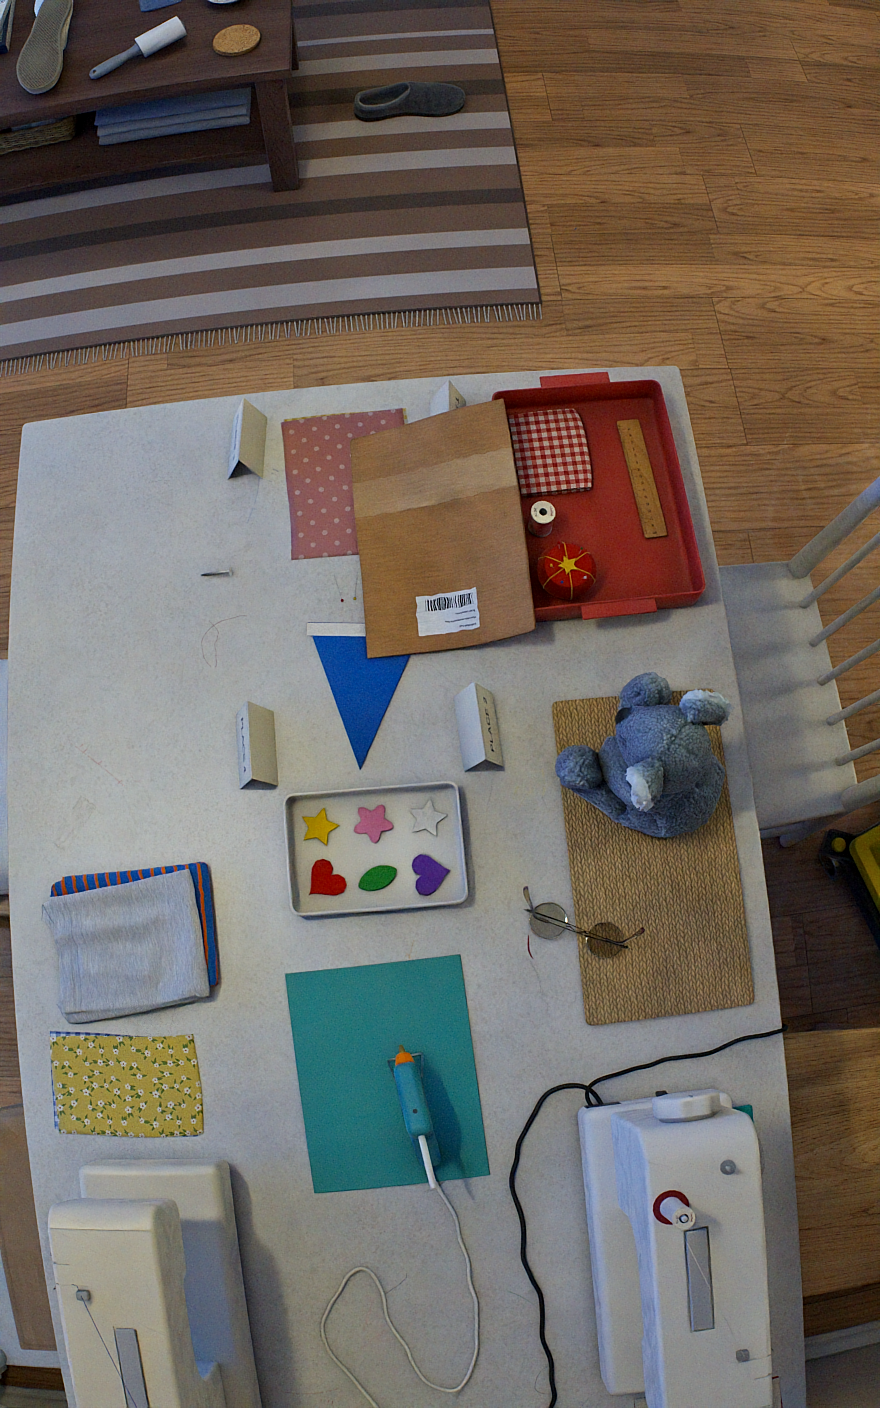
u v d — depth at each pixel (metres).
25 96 1.976
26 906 1.258
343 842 1.288
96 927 1.229
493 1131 1.209
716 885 1.286
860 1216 1.448
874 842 1.900
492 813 1.305
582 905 1.276
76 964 1.226
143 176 2.422
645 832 1.273
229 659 1.345
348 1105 1.210
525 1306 1.154
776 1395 1.122
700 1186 0.942
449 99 2.446
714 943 1.268
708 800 1.250
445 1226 1.178
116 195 2.405
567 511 1.404
